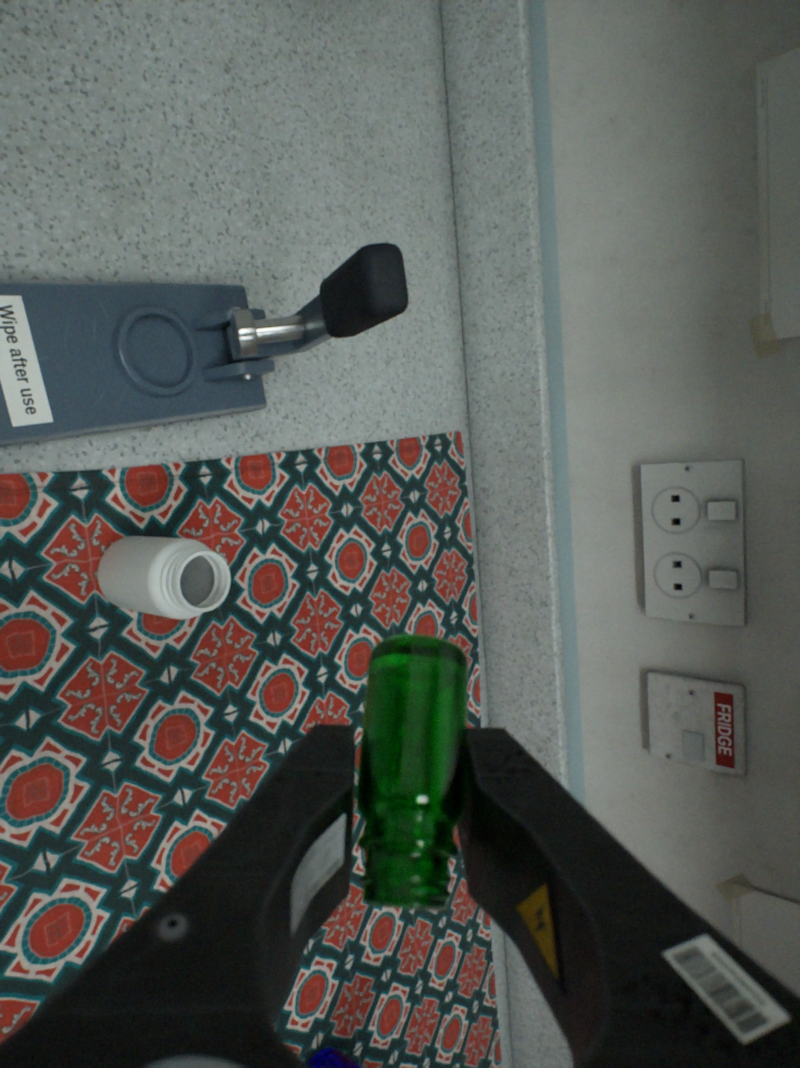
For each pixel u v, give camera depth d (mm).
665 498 600
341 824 121
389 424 618
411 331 639
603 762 696
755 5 510
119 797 430
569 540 683
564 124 622
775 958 607
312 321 393
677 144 561
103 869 424
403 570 636
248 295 498
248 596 502
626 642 658
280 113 516
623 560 648
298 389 536
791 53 498
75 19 400
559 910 104
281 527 524
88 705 414
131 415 419
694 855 645
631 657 657
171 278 451
